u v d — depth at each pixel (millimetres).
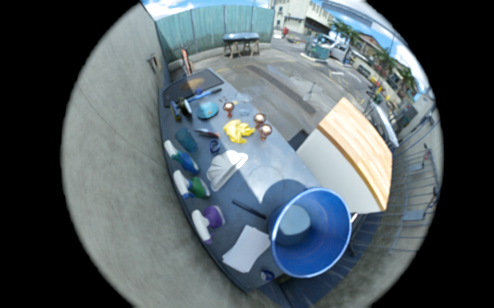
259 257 393
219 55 3153
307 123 1779
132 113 304
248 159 596
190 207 472
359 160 466
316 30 8022
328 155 607
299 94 2148
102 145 114
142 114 405
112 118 164
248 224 462
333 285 347
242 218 472
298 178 566
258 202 508
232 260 361
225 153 554
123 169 186
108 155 134
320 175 769
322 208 364
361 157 476
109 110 146
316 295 344
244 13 1860
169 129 655
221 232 437
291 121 1763
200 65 2711
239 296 230
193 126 670
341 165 555
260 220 472
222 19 1853
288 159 609
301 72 2776
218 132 658
